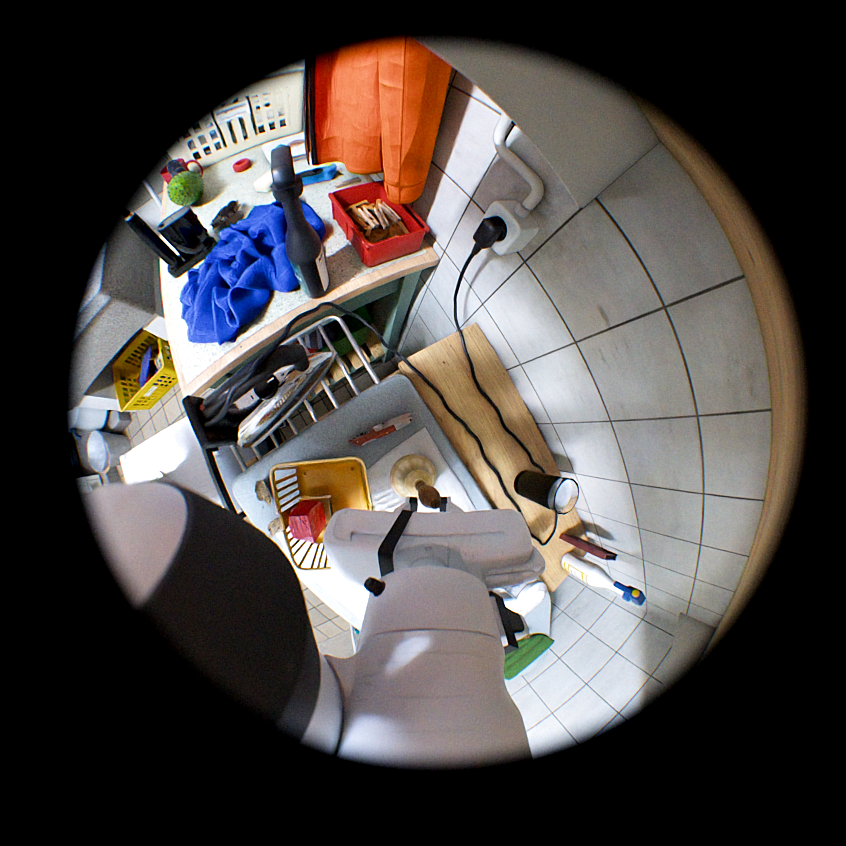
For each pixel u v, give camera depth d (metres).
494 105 0.133
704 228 0.082
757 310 0.066
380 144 0.227
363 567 0.150
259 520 0.294
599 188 0.134
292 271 0.315
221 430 0.235
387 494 0.368
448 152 0.240
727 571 0.137
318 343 0.957
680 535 0.238
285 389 0.296
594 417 0.347
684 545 0.231
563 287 0.270
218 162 0.269
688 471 0.206
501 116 0.133
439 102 0.134
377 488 0.364
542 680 0.371
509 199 0.239
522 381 0.475
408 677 0.051
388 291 0.542
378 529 0.188
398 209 0.384
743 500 0.122
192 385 0.274
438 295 0.554
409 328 0.851
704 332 0.133
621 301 0.209
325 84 0.109
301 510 0.259
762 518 0.078
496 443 0.463
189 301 0.232
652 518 0.297
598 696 0.222
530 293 0.326
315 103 0.134
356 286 0.387
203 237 0.242
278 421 0.320
